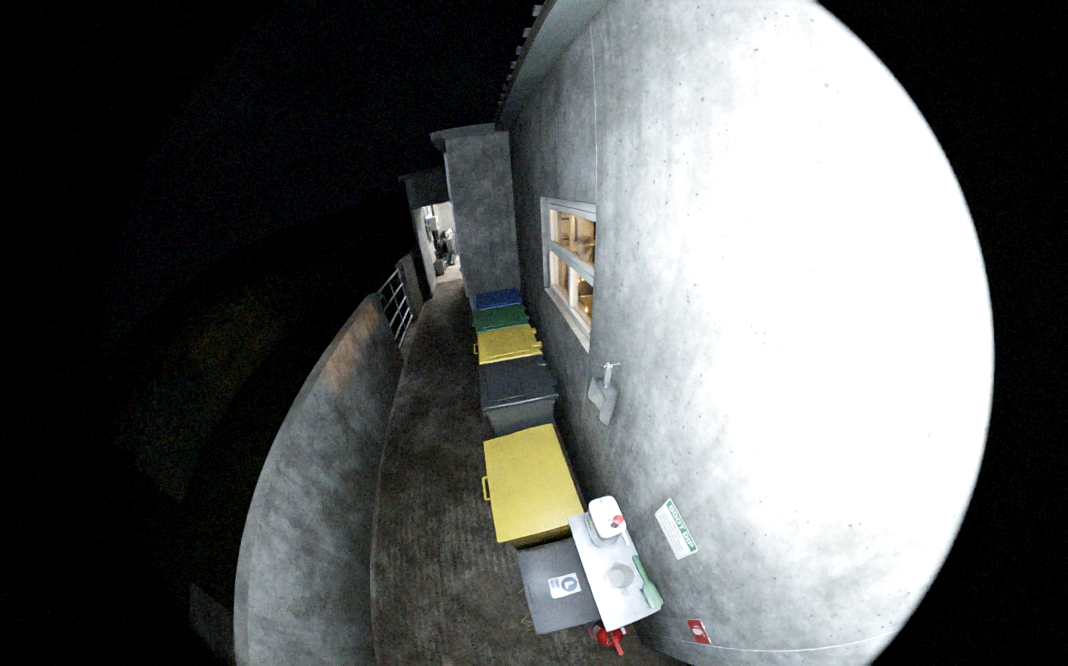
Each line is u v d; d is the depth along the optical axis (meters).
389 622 0.988
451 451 2.314
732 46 0.129
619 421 1.017
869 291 0.139
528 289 2.717
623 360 0.896
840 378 0.200
